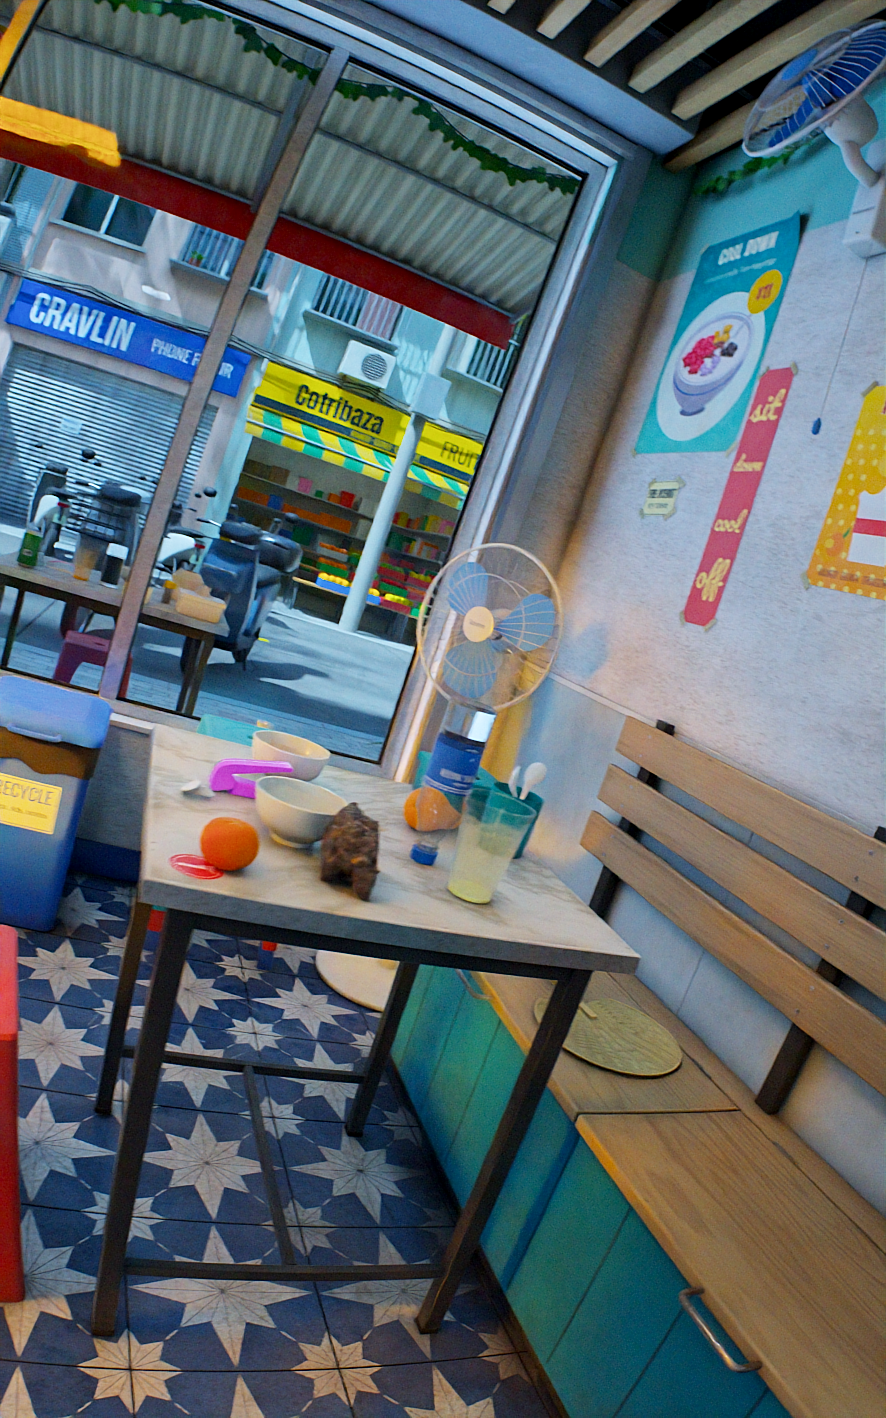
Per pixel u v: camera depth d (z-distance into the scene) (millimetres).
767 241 1977
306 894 873
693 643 1881
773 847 1502
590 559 2413
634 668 2071
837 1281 888
